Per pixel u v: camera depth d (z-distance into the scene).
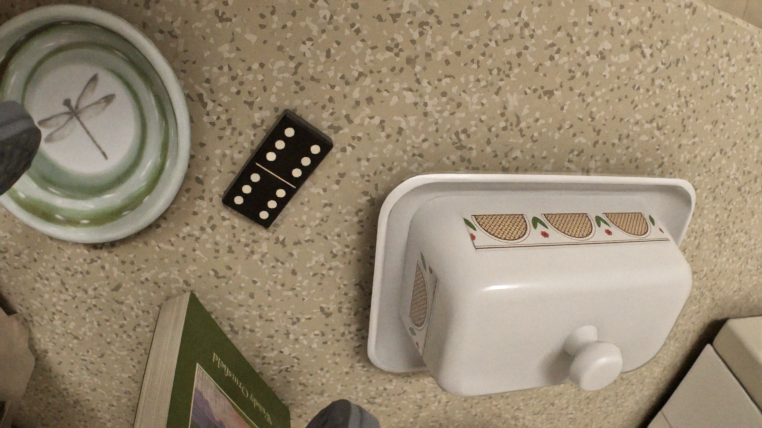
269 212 0.208
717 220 0.268
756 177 0.255
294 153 0.195
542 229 0.205
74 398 0.263
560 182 0.206
